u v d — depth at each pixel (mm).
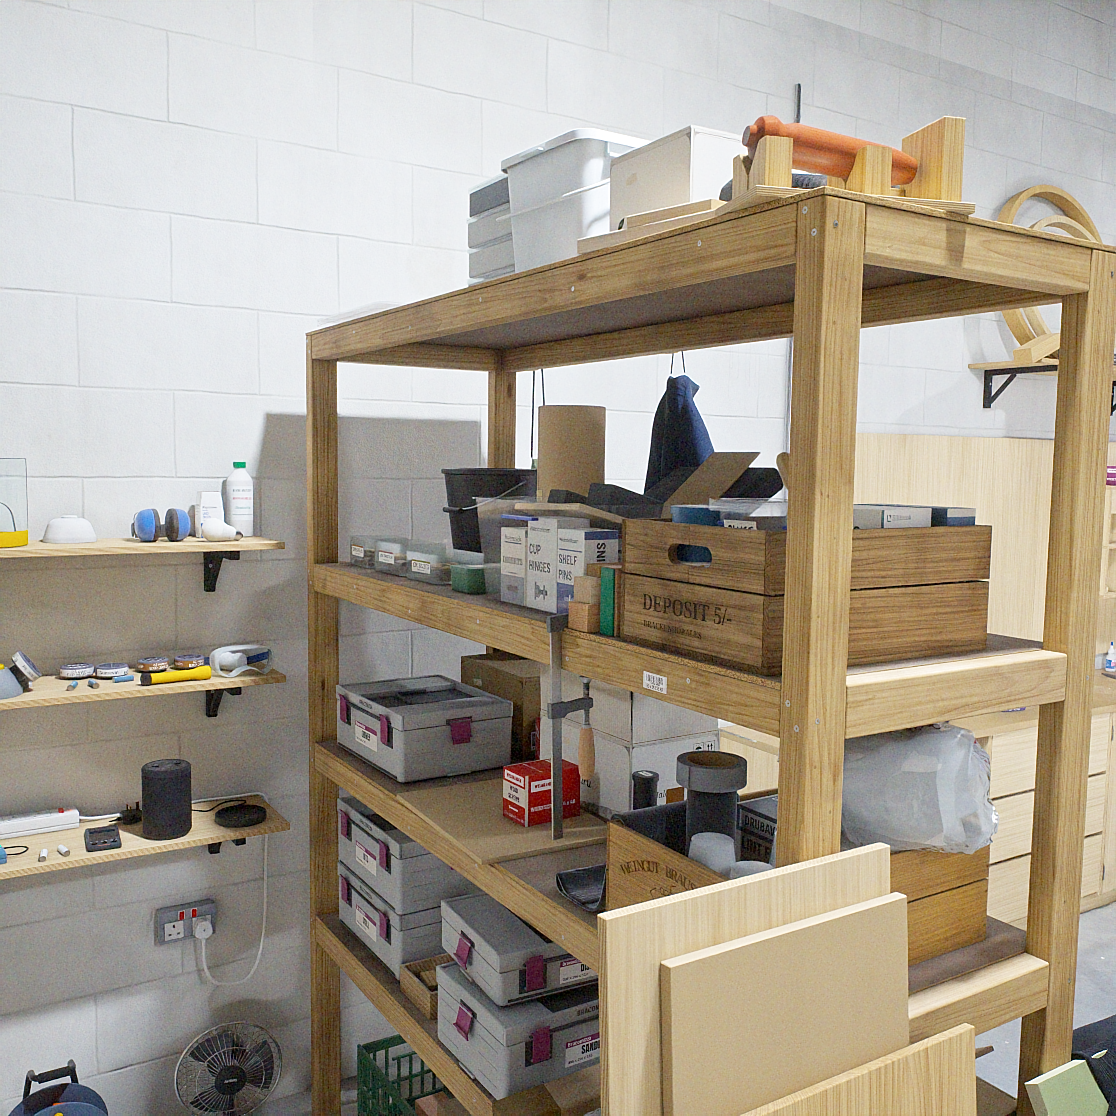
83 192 2641
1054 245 1473
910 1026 1452
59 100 2596
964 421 4479
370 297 3056
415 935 2498
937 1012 1481
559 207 1822
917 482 4329
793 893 1281
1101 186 4842
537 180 1867
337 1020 2916
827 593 1295
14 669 2460
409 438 3157
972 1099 1412
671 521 1663
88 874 2784
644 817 1696
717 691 1432
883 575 1469
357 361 2788
